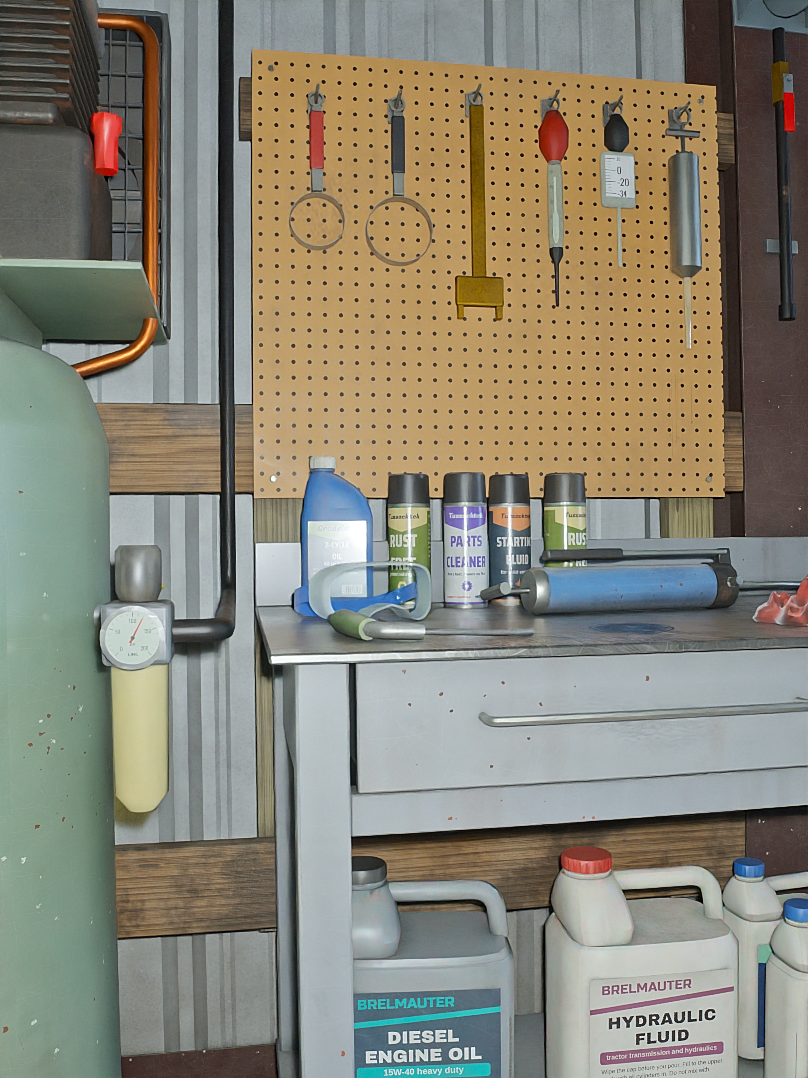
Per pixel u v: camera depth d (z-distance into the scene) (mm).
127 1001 1718
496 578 1512
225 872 1554
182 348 1771
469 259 1615
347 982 921
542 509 1856
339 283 1577
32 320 1197
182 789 1769
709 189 1691
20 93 1008
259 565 1533
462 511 1449
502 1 1879
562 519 1488
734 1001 1255
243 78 1563
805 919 1272
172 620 881
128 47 1352
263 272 1555
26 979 959
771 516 1722
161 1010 1729
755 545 1682
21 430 965
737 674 992
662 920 1316
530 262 1633
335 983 919
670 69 1910
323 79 1573
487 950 1229
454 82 1611
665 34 1916
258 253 1554
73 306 1131
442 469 1606
